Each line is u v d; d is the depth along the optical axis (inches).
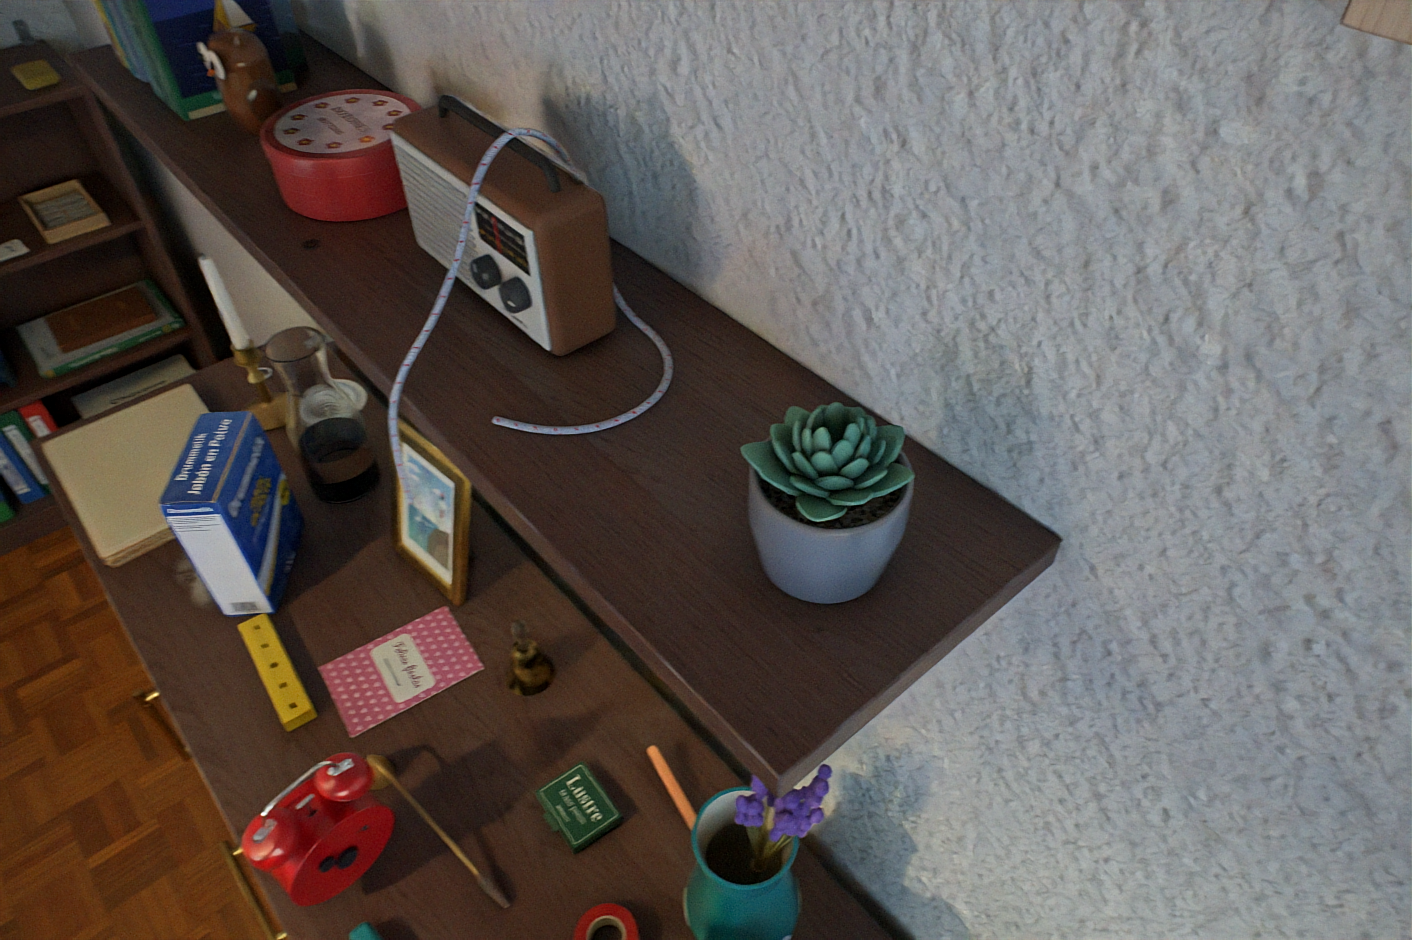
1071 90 16.12
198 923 68.97
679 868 39.29
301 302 28.46
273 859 33.70
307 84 38.14
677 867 39.32
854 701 18.28
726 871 37.23
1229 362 16.25
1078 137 16.42
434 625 47.88
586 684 45.47
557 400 24.51
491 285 25.27
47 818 74.58
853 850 38.43
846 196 21.37
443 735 43.61
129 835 73.59
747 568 20.59
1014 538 21.15
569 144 29.47
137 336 91.39
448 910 38.15
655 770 42.35
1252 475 16.92
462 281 28.32
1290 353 15.38
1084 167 16.60
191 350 103.52
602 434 23.60
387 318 27.04
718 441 23.40
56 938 68.29
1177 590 19.44
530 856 39.67
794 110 21.35
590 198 23.47
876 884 38.27
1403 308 13.81
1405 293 13.70
